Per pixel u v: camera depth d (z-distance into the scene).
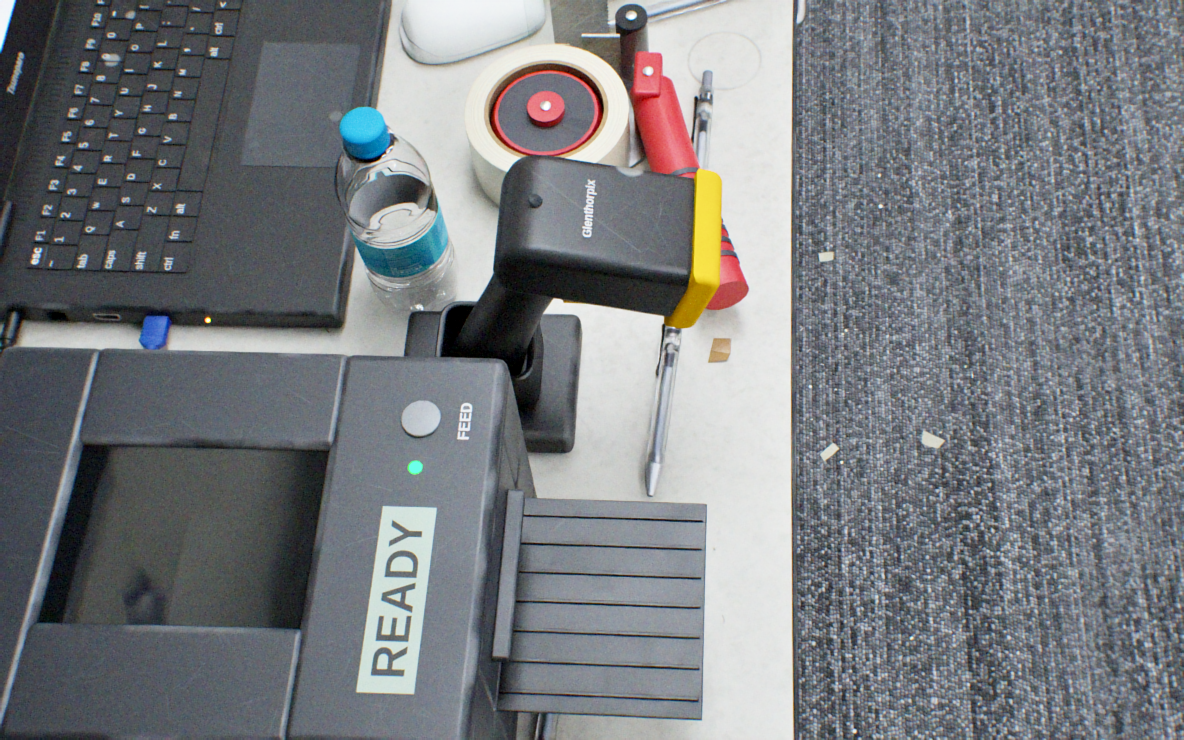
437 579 0.709
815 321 1.952
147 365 0.773
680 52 1.073
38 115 1.048
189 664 0.697
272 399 0.759
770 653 0.863
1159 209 2.001
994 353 1.916
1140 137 2.056
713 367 0.952
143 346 0.968
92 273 0.985
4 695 0.696
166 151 1.027
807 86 2.131
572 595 0.789
